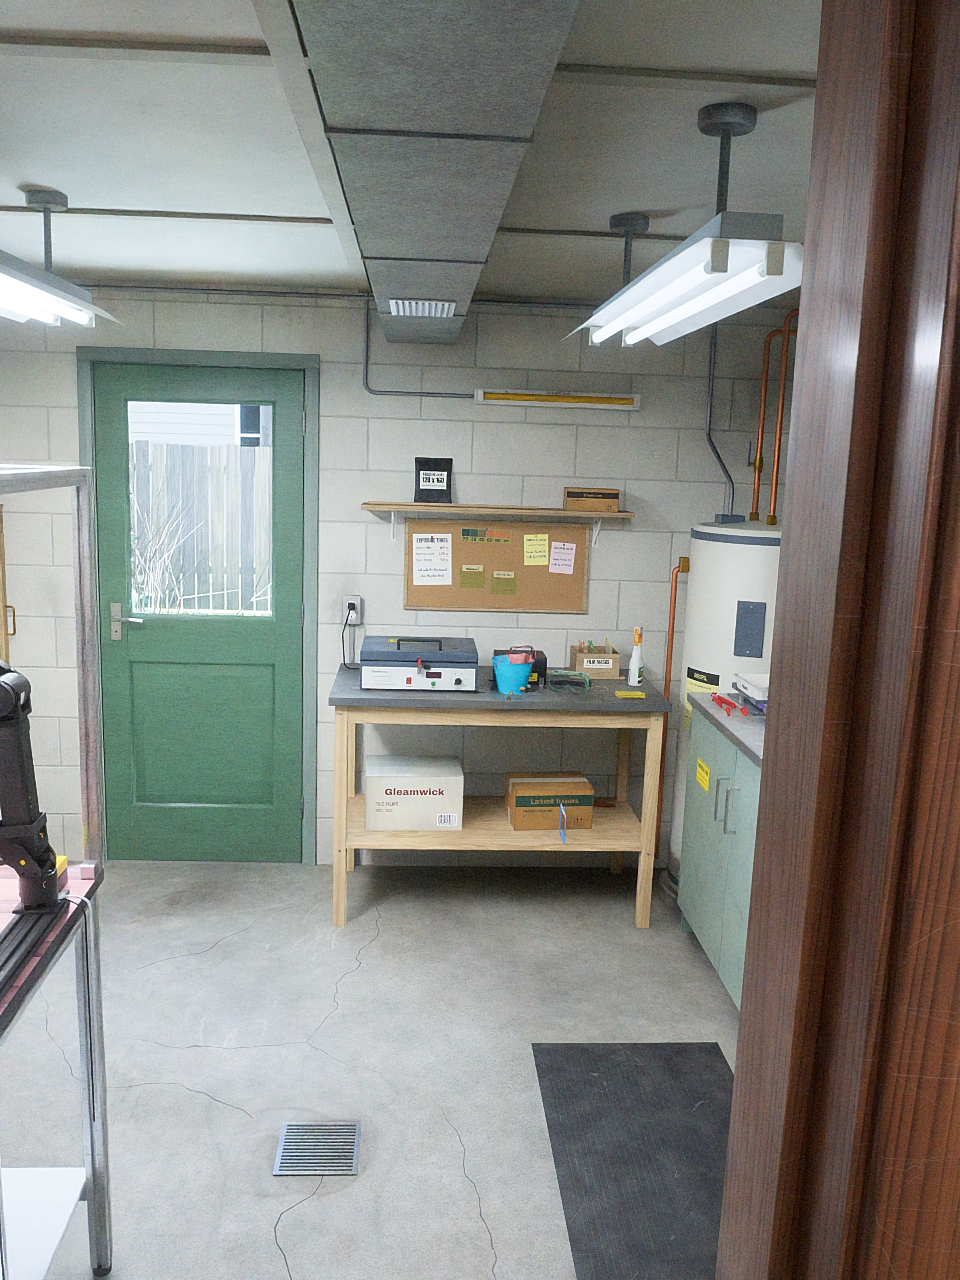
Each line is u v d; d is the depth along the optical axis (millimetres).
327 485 4053
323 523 4078
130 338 3915
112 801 4227
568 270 3370
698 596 3846
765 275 1657
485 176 1526
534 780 3988
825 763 439
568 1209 2379
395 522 4089
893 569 402
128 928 3693
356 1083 2836
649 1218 2355
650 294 2207
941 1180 412
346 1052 2982
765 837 540
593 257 3132
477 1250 2248
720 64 1555
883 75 392
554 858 4378
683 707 3977
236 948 3577
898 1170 413
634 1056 3003
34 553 4034
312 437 4004
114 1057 2911
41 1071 2830
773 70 1570
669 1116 2728
